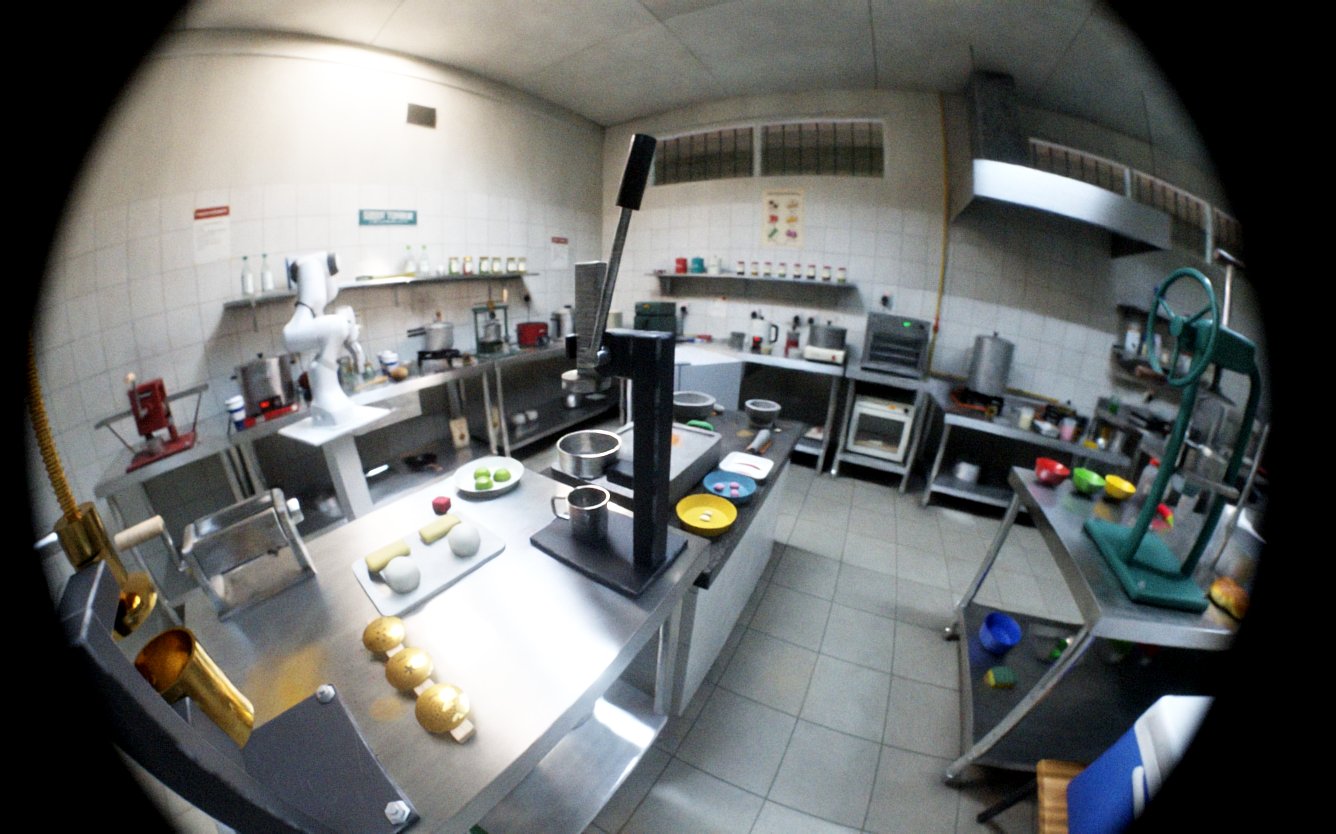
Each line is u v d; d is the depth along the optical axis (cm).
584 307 48.0
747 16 136.2
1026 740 48.7
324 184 139.5
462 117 196.0
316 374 99.5
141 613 7.6
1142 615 26.4
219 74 57.5
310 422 108.2
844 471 255.7
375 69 131.7
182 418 99.8
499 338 233.5
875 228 226.1
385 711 28.3
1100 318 142.7
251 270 119.8
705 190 286.6
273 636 31.9
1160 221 64.2
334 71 112.1
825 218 243.9
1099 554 44.9
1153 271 101.6
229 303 103.0
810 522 197.4
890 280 232.4
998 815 40.9
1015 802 35.6
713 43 168.4
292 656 30.3
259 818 7.3
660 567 54.6
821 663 111.4
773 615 136.0
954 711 79.9
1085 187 91.8
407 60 144.8
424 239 206.7
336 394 106.3
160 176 56.9
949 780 58.4
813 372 286.6
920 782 61.4
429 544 56.1
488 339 233.7
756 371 313.5
